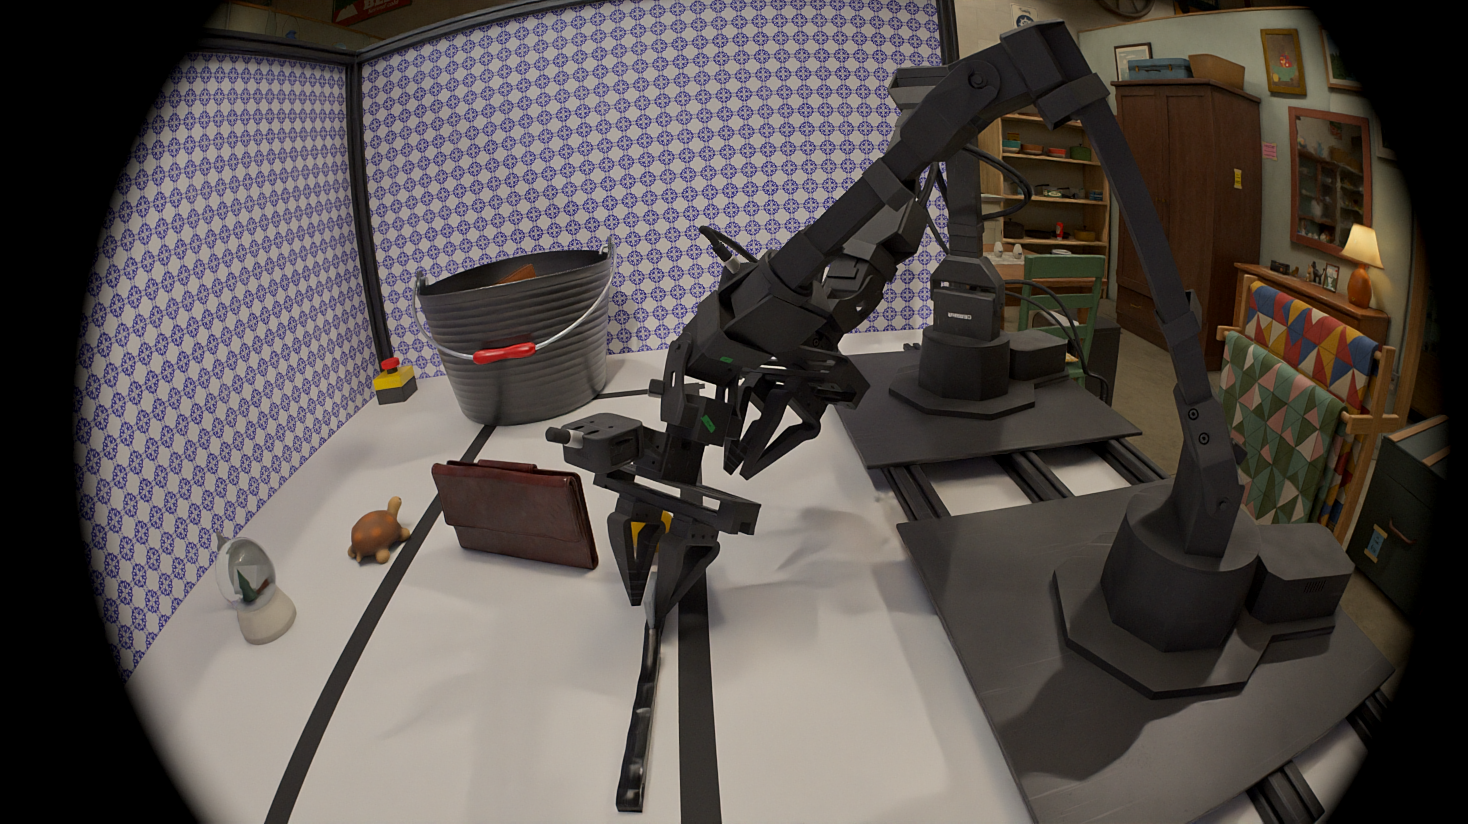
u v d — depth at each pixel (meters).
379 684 0.435
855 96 1.084
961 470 0.735
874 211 0.412
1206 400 0.334
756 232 1.179
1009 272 2.320
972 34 4.438
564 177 1.097
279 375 0.797
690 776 0.374
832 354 0.515
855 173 1.147
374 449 0.894
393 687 0.434
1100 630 0.402
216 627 0.465
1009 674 0.390
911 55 1.054
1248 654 0.337
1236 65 2.532
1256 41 2.387
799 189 1.152
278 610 0.478
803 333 0.487
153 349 0.478
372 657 0.466
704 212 1.154
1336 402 1.107
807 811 0.343
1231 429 1.667
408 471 0.815
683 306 1.224
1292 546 0.373
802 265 0.426
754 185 1.142
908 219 0.577
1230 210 2.910
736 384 0.520
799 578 0.573
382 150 1.015
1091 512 0.561
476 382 0.895
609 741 0.402
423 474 0.804
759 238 1.184
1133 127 3.504
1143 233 0.319
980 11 4.345
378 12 3.702
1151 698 0.338
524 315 0.851
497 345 0.860
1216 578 0.335
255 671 0.419
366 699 0.416
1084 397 0.822
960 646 0.423
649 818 0.340
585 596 0.560
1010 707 0.362
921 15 1.019
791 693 0.443
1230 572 0.331
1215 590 0.337
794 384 0.534
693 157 1.109
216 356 0.625
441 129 1.020
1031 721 0.348
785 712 0.426
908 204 0.577
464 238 1.118
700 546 0.510
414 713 0.411
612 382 1.094
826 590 0.554
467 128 1.029
